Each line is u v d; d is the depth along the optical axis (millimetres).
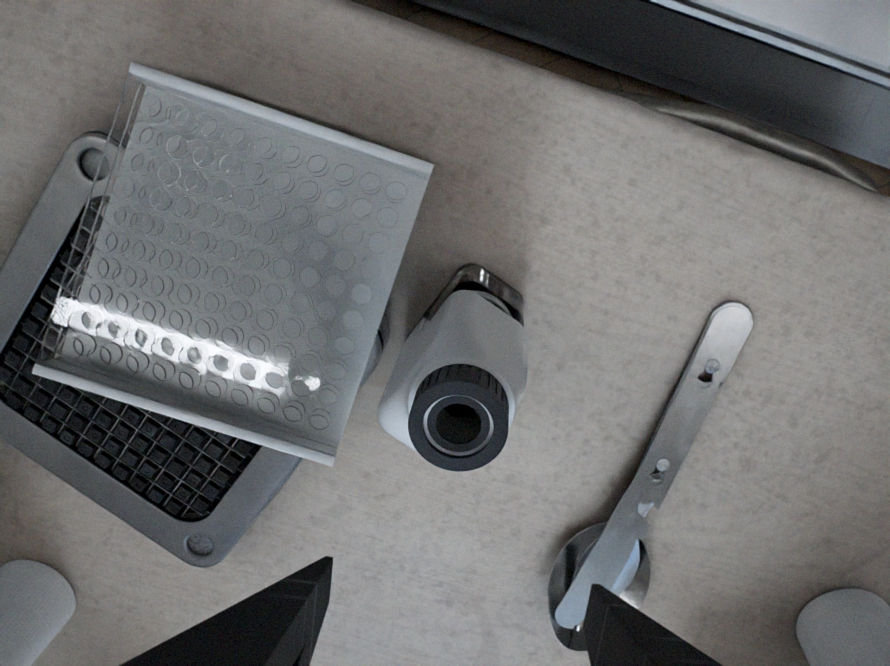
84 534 383
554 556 363
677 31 883
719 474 342
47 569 387
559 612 353
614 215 311
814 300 314
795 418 331
